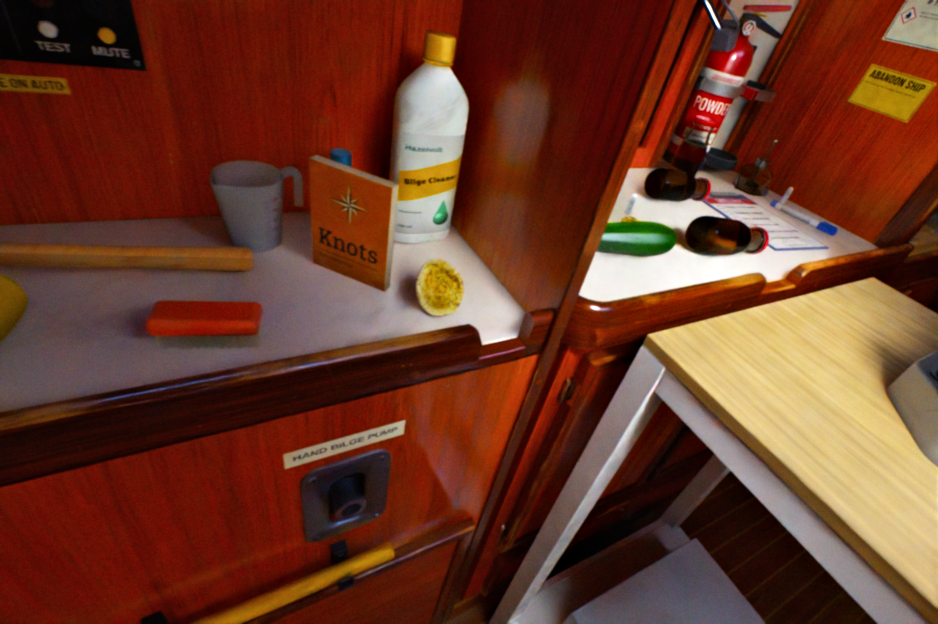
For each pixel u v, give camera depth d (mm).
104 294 440
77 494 343
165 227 542
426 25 559
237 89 509
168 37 455
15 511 326
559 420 638
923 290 1192
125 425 325
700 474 1090
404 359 421
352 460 475
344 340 457
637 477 1014
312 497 483
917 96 858
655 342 502
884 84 896
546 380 598
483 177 586
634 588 954
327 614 674
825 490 384
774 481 412
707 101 935
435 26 564
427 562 734
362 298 513
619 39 371
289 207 619
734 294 629
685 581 988
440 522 692
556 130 453
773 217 942
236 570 509
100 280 454
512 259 558
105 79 453
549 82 451
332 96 559
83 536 371
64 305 420
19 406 338
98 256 440
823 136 998
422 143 537
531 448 679
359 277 531
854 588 368
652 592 955
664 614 926
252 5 470
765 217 931
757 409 447
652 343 505
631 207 794
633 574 1081
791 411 455
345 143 601
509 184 538
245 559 504
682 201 919
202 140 524
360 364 398
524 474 730
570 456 739
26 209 487
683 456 1092
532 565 824
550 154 467
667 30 326
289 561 552
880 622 356
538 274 517
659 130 986
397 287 542
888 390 510
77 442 315
